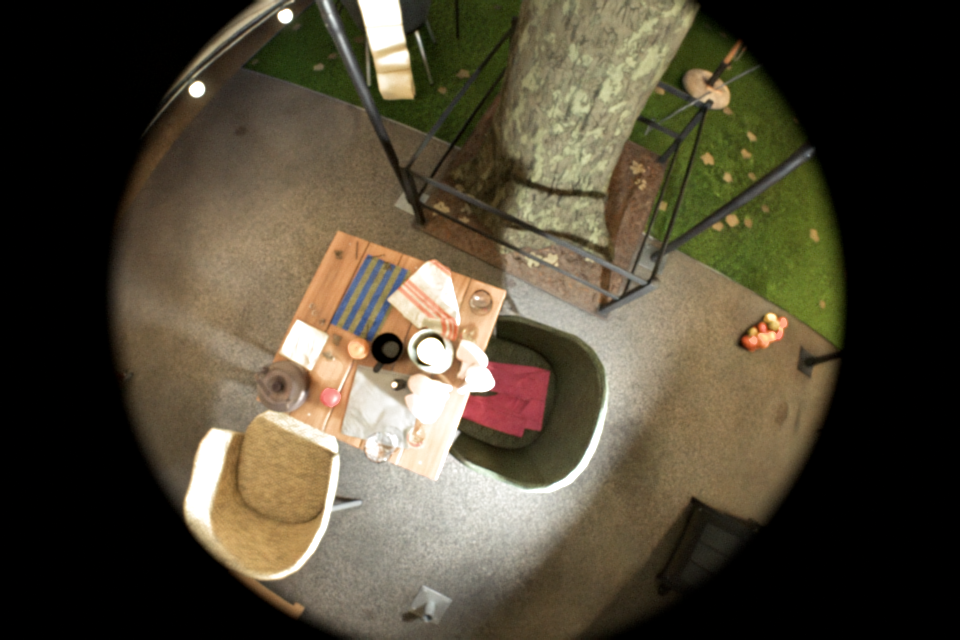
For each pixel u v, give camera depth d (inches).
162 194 83.14
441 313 45.86
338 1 101.71
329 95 92.07
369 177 84.53
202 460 44.50
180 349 72.04
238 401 69.49
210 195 82.91
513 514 64.99
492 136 66.98
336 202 82.52
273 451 51.38
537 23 39.27
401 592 60.28
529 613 59.46
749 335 72.59
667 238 56.76
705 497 65.74
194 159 86.15
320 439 52.17
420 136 88.11
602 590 60.72
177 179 84.40
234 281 76.70
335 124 89.02
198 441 66.75
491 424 53.13
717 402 71.26
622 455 68.26
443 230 80.44
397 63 80.10
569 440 44.97
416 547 62.89
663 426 69.87
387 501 65.18
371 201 82.71
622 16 32.28
